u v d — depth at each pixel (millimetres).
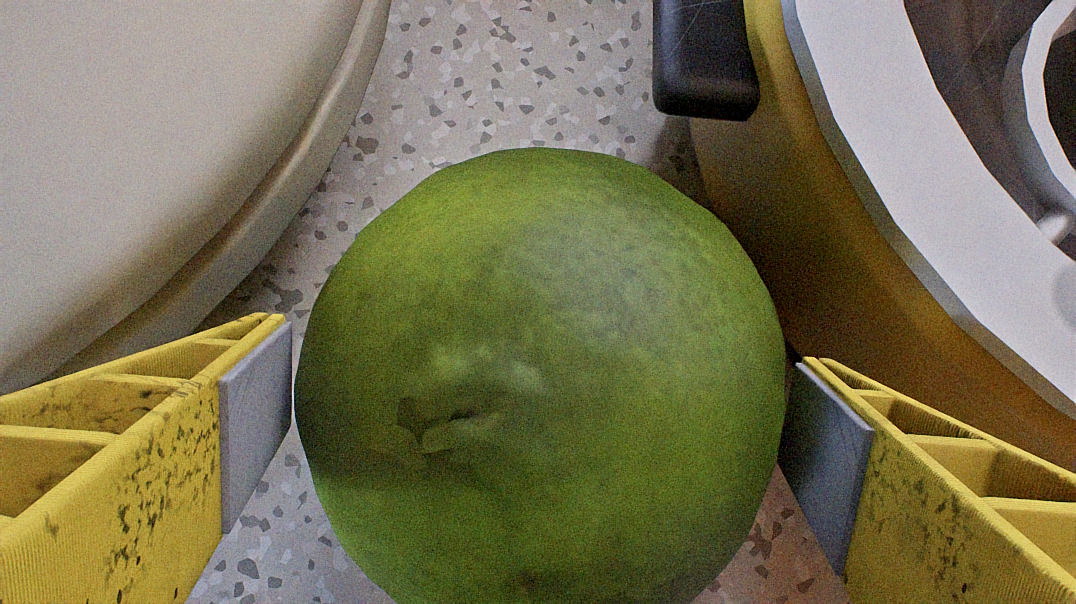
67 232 91
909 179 106
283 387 108
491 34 178
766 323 101
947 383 114
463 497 87
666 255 94
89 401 82
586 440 85
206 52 97
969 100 135
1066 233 109
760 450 98
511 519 87
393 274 95
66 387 79
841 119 107
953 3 140
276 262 159
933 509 76
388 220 104
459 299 90
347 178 165
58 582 58
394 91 172
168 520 76
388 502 92
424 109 171
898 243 106
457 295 90
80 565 60
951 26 138
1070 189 106
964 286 103
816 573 157
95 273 93
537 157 106
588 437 85
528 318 88
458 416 87
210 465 86
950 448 85
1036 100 109
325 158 129
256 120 102
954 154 108
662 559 90
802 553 158
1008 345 102
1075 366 102
